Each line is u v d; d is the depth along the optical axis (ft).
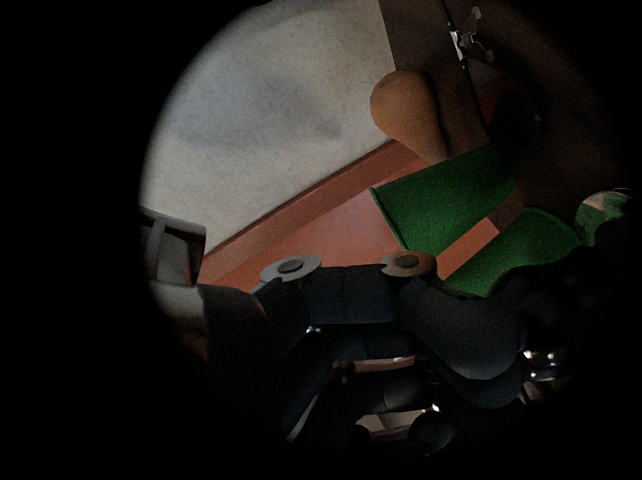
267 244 1.350
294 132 0.915
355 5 0.637
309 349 0.189
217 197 0.972
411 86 0.599
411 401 0.188
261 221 1.187
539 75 0.316
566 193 0.400
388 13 0.637
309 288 0.177
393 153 1.224
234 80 0.655
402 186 0.531
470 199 0.511
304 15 0.601
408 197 0.506
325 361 0.195
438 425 0.174
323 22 0.642
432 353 0.175
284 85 0.749
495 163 0.527
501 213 0.716
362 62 0.808
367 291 0.172
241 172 0.938
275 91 0.750
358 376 0.212
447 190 0.507
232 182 0.954
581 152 0.320
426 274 0.168
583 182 0.346
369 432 0.195
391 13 0.621
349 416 0.189
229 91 0.673
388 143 1.181
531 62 0.314
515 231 0.510
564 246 0.426
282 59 0.678
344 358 0.208
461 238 2.308
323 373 0.190
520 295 0.248
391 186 0.545
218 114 0.711
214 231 1.120
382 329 0.201
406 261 0.188
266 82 0.712
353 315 0.174
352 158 1.180
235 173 0.927
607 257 0.243
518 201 0.584
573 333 0.200
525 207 0.566
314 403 0.192
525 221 0.513
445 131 0.781
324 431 0.165
